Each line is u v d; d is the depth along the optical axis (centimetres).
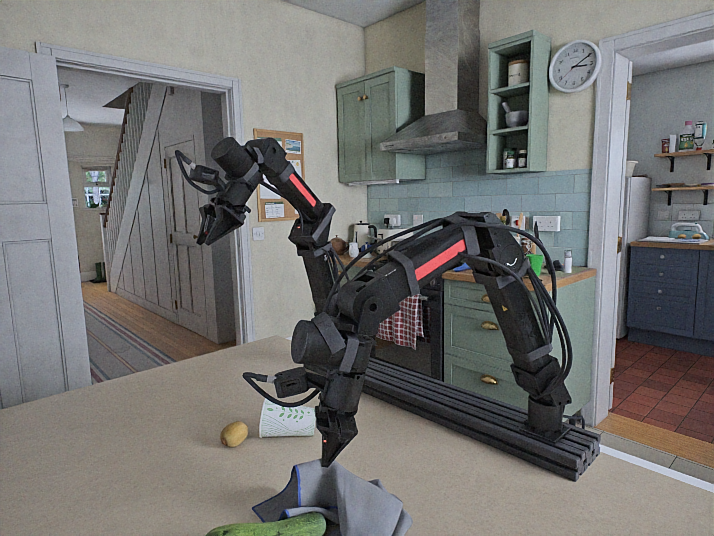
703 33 203.6
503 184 278.6
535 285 74.6
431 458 84.4
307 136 324.9
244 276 298.4
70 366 229.7
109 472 82.8
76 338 230.7
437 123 267.8
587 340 242.6
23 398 216.4
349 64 345.7
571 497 72.9
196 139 403.7
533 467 81.0
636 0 217.8
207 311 427.4
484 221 69.1
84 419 103.5
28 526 69.5
